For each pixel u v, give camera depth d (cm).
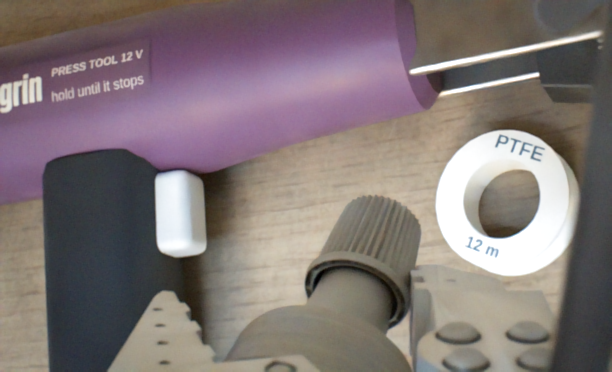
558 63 41.8
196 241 45.2
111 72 45.2
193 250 45.3
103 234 44.4
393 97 43.5
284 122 44.4
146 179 45.4
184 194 45.4
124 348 19.5
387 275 23.5
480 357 16.2
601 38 7.6
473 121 45.7
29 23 56.7
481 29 42.5
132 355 19.2
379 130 47.3
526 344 17.0
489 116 45.5
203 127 44.6
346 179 47.1
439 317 18.0
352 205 25.2
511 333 17.2
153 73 44.7
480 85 45.1
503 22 42.3
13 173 47.1
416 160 46.2
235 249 48.1
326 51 43.4
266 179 48.6
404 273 24.0
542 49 41.7
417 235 25.1
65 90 45.7
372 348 21.2
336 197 47.0
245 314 46.9
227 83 44.1
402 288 23.6
